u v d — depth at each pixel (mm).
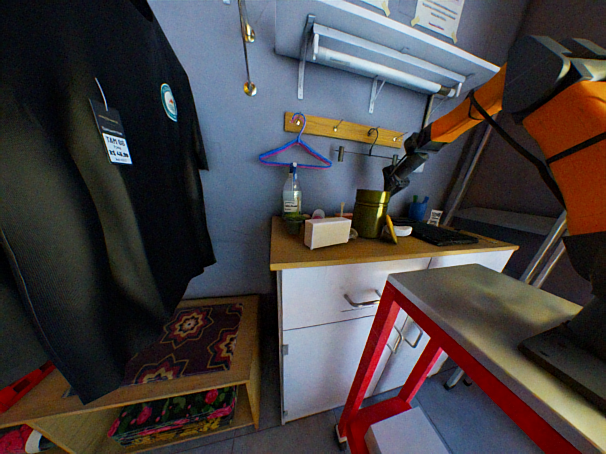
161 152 319
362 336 446
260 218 687
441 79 523
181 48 437
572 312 206
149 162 298
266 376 753
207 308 676
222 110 518
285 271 302
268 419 604
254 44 472
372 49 432
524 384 122
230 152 570
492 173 759
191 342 532
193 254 442
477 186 824
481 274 301
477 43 616
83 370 194
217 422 516
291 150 616
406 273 293
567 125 168
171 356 480
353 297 373
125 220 241
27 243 147
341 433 504
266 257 762
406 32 392
